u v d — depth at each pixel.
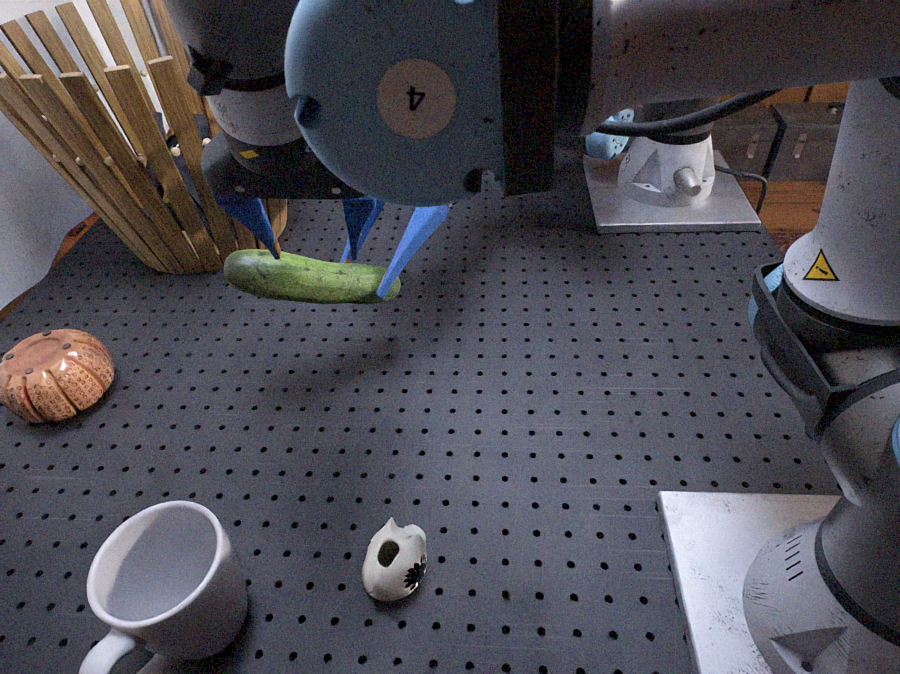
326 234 0.822
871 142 0.268
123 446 0.568
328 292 0.536
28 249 0.765
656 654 0.403
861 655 0.326
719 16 0.139
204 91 0.262
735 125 2.225
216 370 0.637
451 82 0.128
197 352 0.660
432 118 0.134
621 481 0.509
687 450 0.522
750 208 0.772
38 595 0.463
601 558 0.455
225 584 0.377
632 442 0.532
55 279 0.785
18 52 0.706
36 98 0.554
